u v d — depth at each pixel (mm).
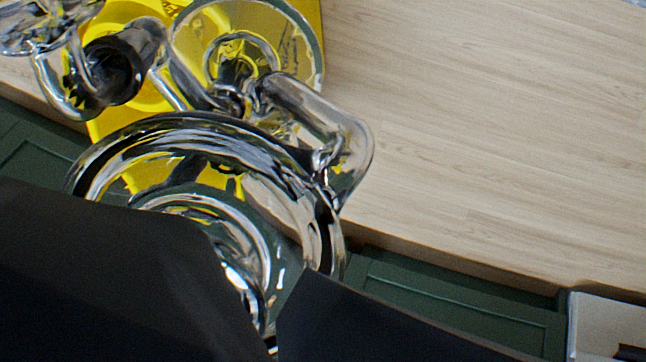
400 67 1381
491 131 1396
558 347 1374
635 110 1283
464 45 1319
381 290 1458
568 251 1499
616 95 1280
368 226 1622
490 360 53
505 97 1349
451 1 1283
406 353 63
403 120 1441
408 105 1420
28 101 1773
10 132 1602
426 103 1405
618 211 1409
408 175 1510
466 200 1502
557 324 1433
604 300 1469
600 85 1279
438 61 1351
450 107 1394
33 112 1779
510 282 1595
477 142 1418
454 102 1386
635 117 1291
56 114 1760
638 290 1507
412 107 1419
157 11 920
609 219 1425
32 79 1723
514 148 1401
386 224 1603
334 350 72
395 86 1406
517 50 1293
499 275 1592
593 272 1513
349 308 74
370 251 1629
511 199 1467
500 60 1313
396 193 1546
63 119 1760
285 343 84
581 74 1280
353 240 1661
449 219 1543
